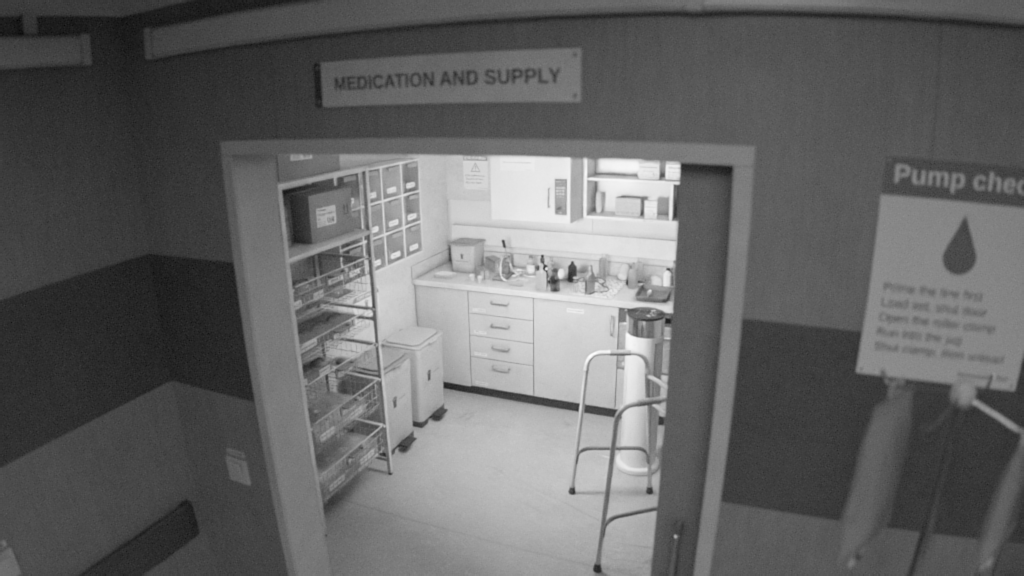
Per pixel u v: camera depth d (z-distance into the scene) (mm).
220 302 1730
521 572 3074
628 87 1159
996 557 1113
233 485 1947
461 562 3149
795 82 1046
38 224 1461
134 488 1805
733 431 1266
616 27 1135
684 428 1365
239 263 1649
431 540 3315
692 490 1398
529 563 3136
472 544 3284
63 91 1474
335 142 1427
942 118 966
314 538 2025
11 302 1410
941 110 963
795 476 1240
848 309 1115
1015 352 1009
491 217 5056
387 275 4483
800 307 1149
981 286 1007
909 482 1151
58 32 1429
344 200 3351
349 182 3813
